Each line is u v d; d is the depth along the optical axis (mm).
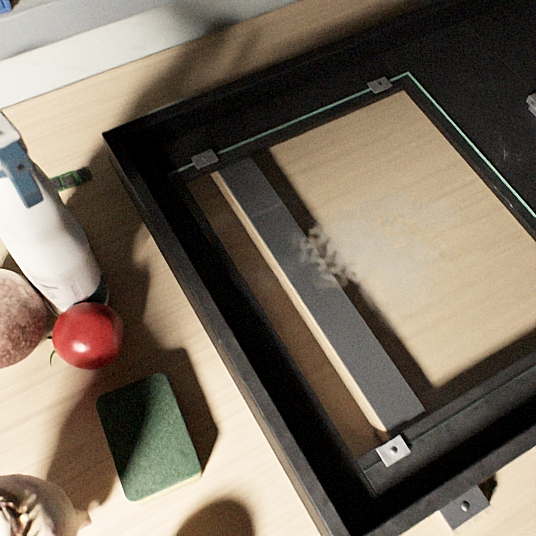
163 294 621
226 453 552
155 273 631
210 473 544
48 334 597
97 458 546
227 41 786
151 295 620
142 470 512
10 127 382
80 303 552
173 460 516
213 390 578
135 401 538
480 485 548
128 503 530
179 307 615
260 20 806
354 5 827
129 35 752
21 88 733
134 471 511
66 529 408
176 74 757
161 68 761
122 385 577
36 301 542
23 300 528
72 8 468
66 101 730
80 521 484
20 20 454
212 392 577
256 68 767
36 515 393
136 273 630
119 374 581
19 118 716
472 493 518
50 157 692
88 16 480
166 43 791
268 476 545
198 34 806
